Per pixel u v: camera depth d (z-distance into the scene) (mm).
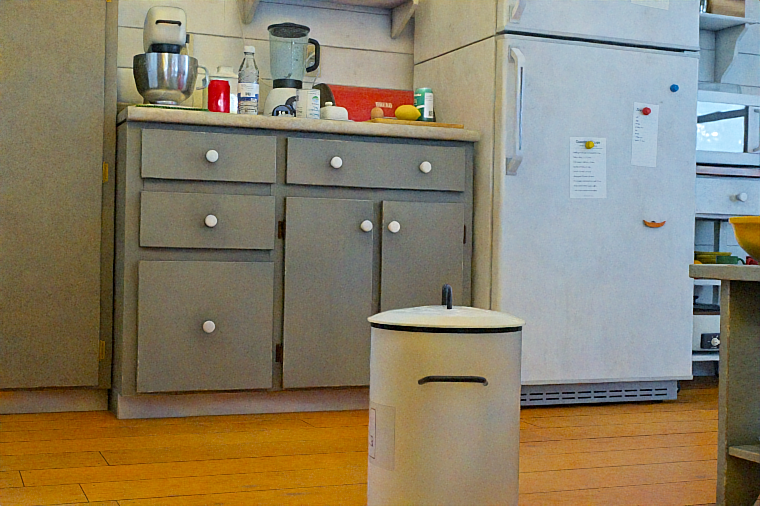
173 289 3113
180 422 3107
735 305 2194
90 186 3197
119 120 3201
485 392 1658
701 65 4567
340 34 3954
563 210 3456
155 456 2604
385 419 1692
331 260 3294
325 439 2885
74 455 2597
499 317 1699
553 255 3444
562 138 3452
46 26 3145
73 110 3176
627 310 3553
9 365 3117
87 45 3189
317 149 3273
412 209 3394
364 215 3334
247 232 3194
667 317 3613
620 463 2636
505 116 3374
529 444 2871
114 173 3241
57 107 3159
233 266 3179
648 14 3570
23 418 3121
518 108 3330
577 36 3467
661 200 3599
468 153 3487
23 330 3130
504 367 1680
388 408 1687
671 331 3620
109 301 3240
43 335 3151
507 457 1690
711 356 4034
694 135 3646
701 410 3558
